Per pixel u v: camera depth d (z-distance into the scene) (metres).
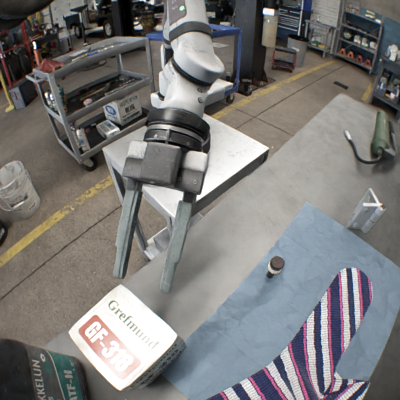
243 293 0.349
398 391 0.183
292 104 2.593
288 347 0.281
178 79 0.234
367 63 4.242
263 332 0.305
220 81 2.401
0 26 1.804
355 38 4.012
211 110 2.441
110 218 1.538
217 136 0.772
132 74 1.886
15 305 1.082
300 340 0.286
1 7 0.928
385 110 2.806
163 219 1.529
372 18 3.277
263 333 0.304
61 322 1.058
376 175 0.522
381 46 3.777
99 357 0.188
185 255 0.398
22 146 2.207
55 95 1.228
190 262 0.389
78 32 7.320
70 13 8.330
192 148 0.230
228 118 2.327
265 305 0.334
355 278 0.342
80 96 1.701
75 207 1.604
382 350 0.247
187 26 0.221
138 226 1.078
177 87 0.231
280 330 0.305
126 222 0.241
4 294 1.118
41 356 0.180
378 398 0.190
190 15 0.219
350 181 0.507
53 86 1.182
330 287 0.338
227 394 0.241
